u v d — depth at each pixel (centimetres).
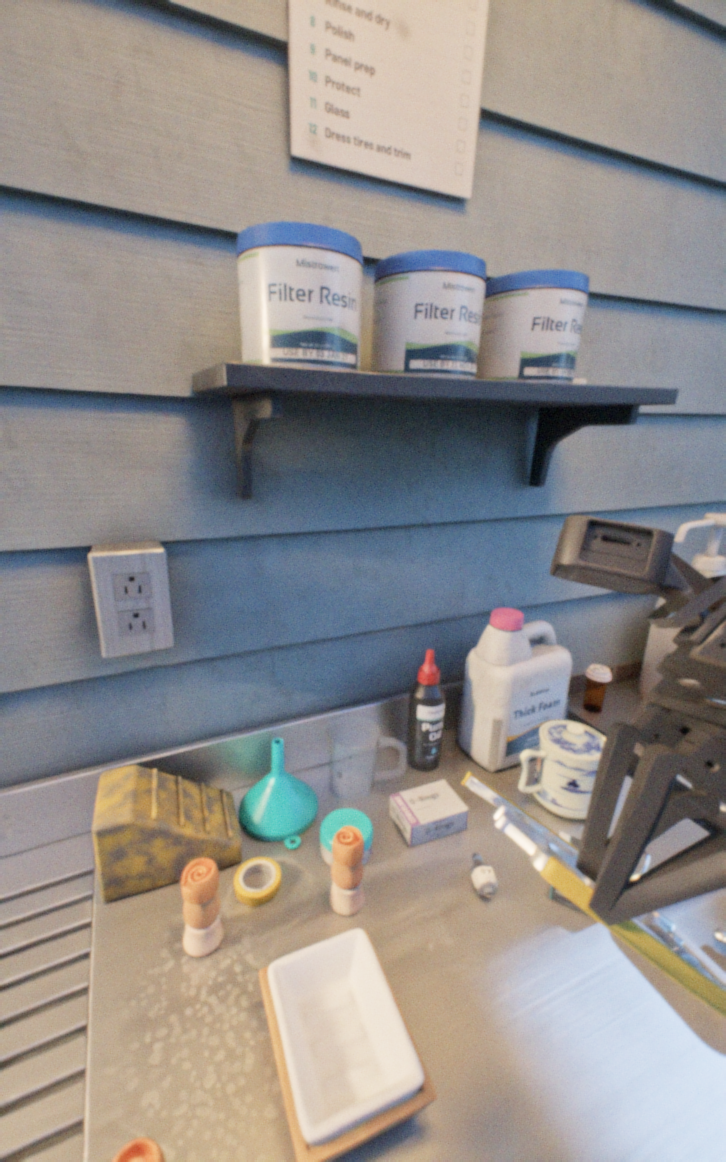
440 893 54.7
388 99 53.6
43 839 59.4
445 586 76.1
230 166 50.0
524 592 83.2
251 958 47.9
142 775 57.6
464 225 61.3
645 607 98.6
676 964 22.1
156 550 52.1
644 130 67.7
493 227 62.9
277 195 52.2
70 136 44.8
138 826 51.4
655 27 65.0
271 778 62.6
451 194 59.1
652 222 72.9
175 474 55.7
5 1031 42.5
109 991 45.2
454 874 56.9
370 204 56.2
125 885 52.9
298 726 69.9
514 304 53.3
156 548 52.3
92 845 59.7
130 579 52.3
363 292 59.0
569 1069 41.0
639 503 88.2
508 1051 41.9
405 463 67.4
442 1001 45.0
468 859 58.9
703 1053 42.4
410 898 54.0
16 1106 47.7
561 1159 36.2
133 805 52.7
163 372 52.2
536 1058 41.5
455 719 82.6
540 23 58.8
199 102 48.0
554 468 78.5
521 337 53.8
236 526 59.7
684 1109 39.0
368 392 43.9
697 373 85.2
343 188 54.7
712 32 68.7
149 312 50.6
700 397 86.8
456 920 51.9
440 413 68.0
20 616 53.6
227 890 54.3
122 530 54.7
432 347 48.4
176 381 52.9
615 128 65.8
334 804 66.2
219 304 53.0
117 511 54.1
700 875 20.0
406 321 48.3
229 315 53.6
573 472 80.3
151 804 54.3
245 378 39.4
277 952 48.4
